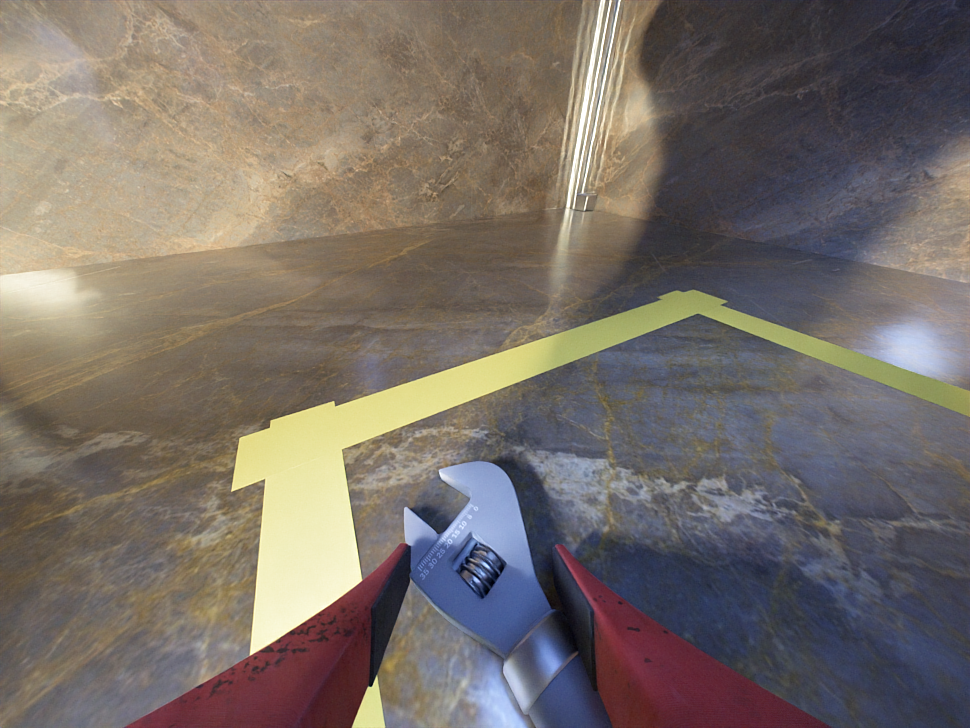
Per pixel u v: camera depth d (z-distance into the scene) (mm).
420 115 539
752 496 141
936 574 114
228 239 506
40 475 155
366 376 218
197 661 98
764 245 481
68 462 161
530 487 146
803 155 426
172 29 370
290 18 409
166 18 364
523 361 230
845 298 316
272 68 426
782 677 93
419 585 104
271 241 536
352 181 545
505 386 207
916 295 319
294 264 433
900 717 86
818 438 167
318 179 520
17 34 326
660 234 548
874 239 394
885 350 237
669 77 537
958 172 331
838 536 126
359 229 594
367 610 73
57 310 317
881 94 358
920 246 365
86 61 354
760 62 435
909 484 144
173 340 263
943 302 305
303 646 60
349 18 435
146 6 354
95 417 188
